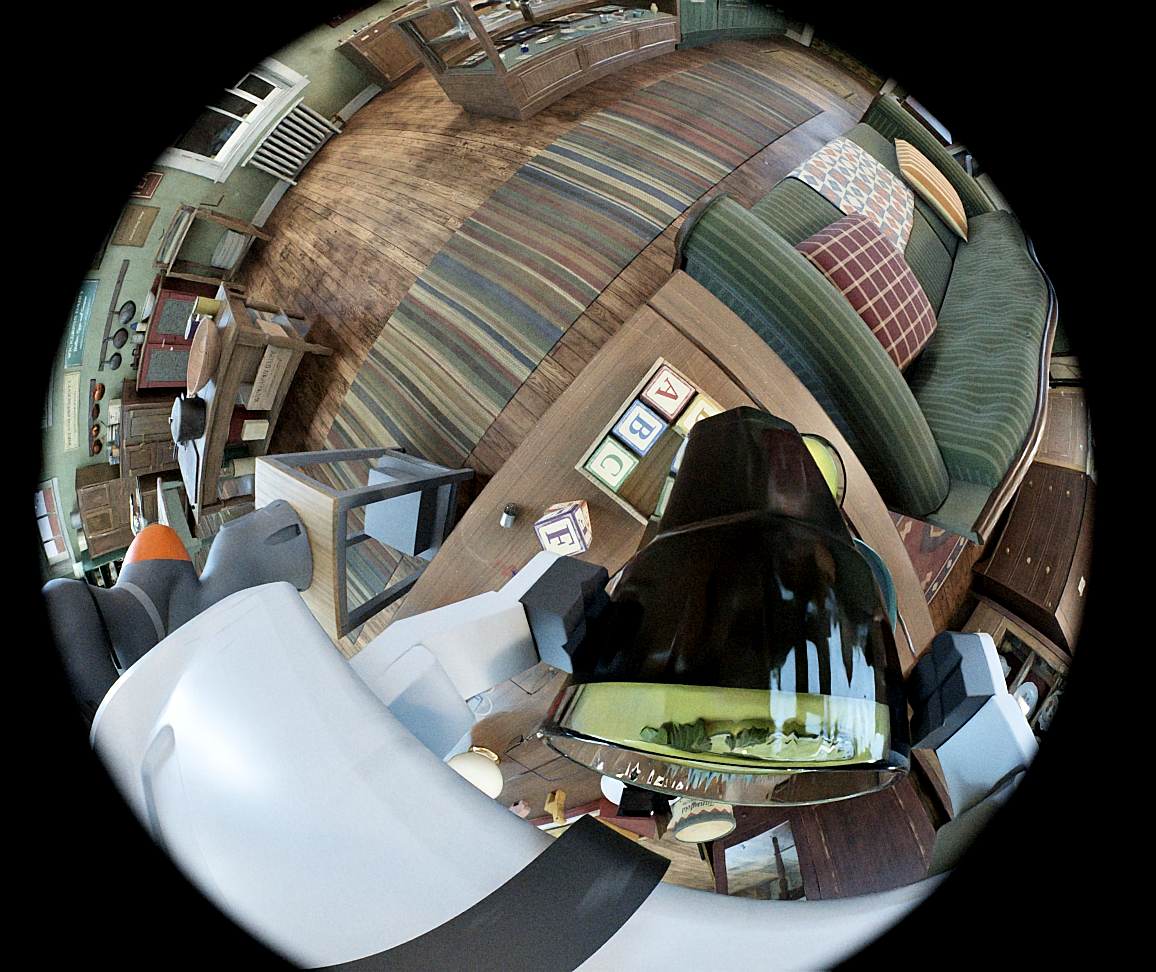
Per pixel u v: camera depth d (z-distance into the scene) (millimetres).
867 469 512
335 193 1107
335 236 1160
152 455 1251
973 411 260
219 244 943
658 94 688
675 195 860
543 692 442
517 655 59
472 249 1054
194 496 878
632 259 958
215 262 955
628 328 333
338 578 607
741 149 716
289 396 1383
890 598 304
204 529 2013
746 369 315
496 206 997
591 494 375
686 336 326
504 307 1079
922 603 294
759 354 308
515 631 56
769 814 945
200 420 753
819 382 437
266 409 1154
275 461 624
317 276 1224
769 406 317
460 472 1088
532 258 1023
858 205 377
